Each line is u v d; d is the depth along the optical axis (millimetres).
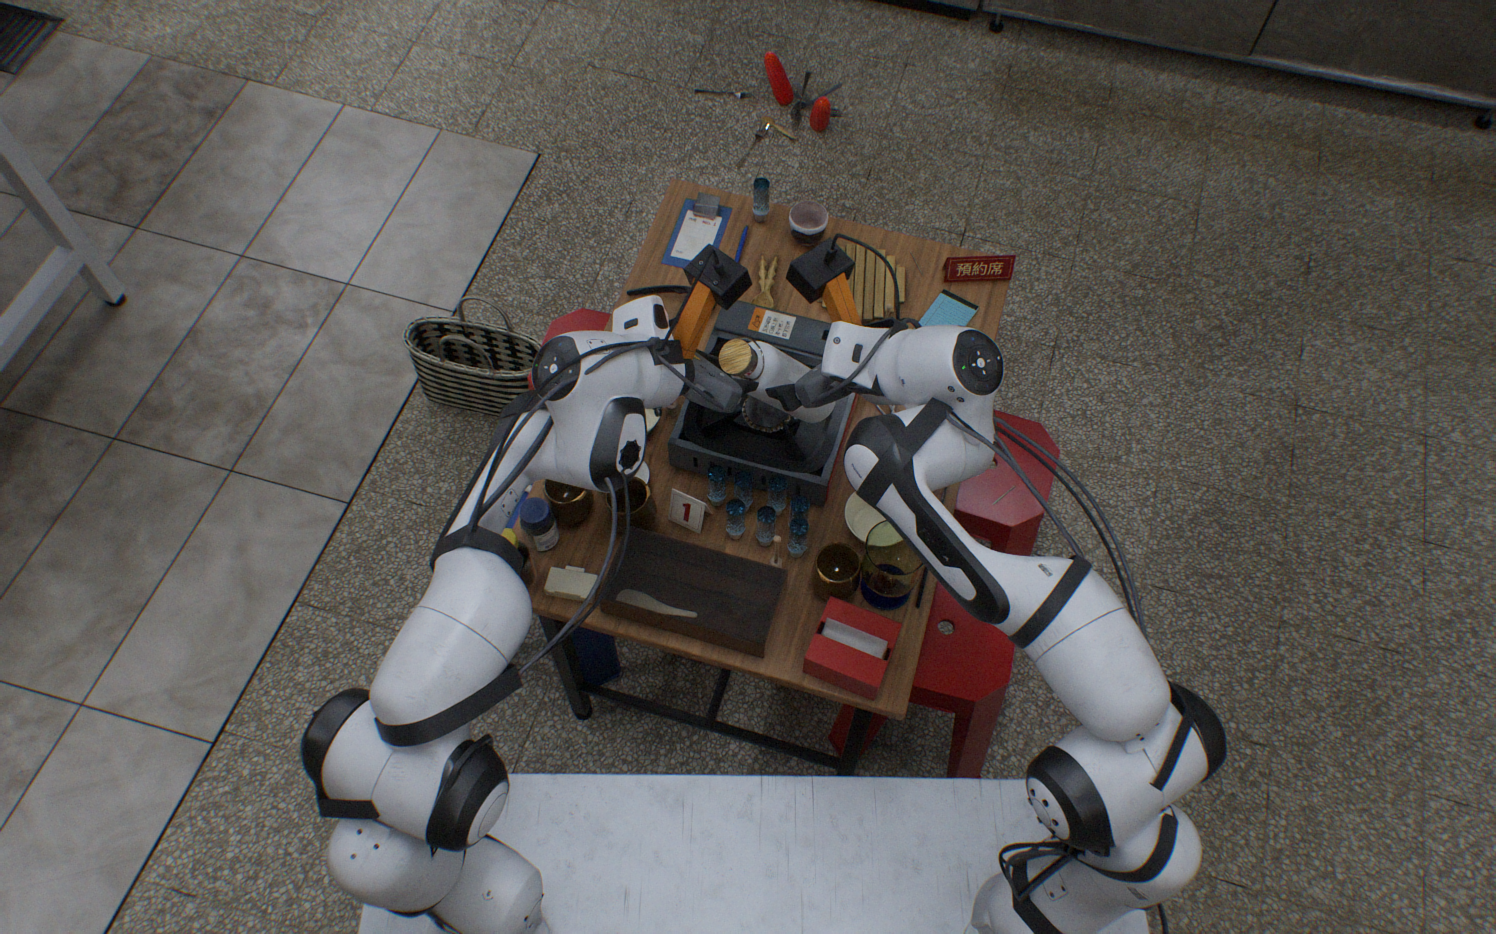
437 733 1131
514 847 1815
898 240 2254
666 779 1871
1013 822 1850
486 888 1415
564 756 2480
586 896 1781
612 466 1269
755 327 2027
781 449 1925
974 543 1195
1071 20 3502
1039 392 2980
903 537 1243
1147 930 1776
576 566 1890
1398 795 2484
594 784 1865
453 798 1150
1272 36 3389
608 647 2463
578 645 2396
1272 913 2359
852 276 2194
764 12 3679
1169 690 1162
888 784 1875
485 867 1428
